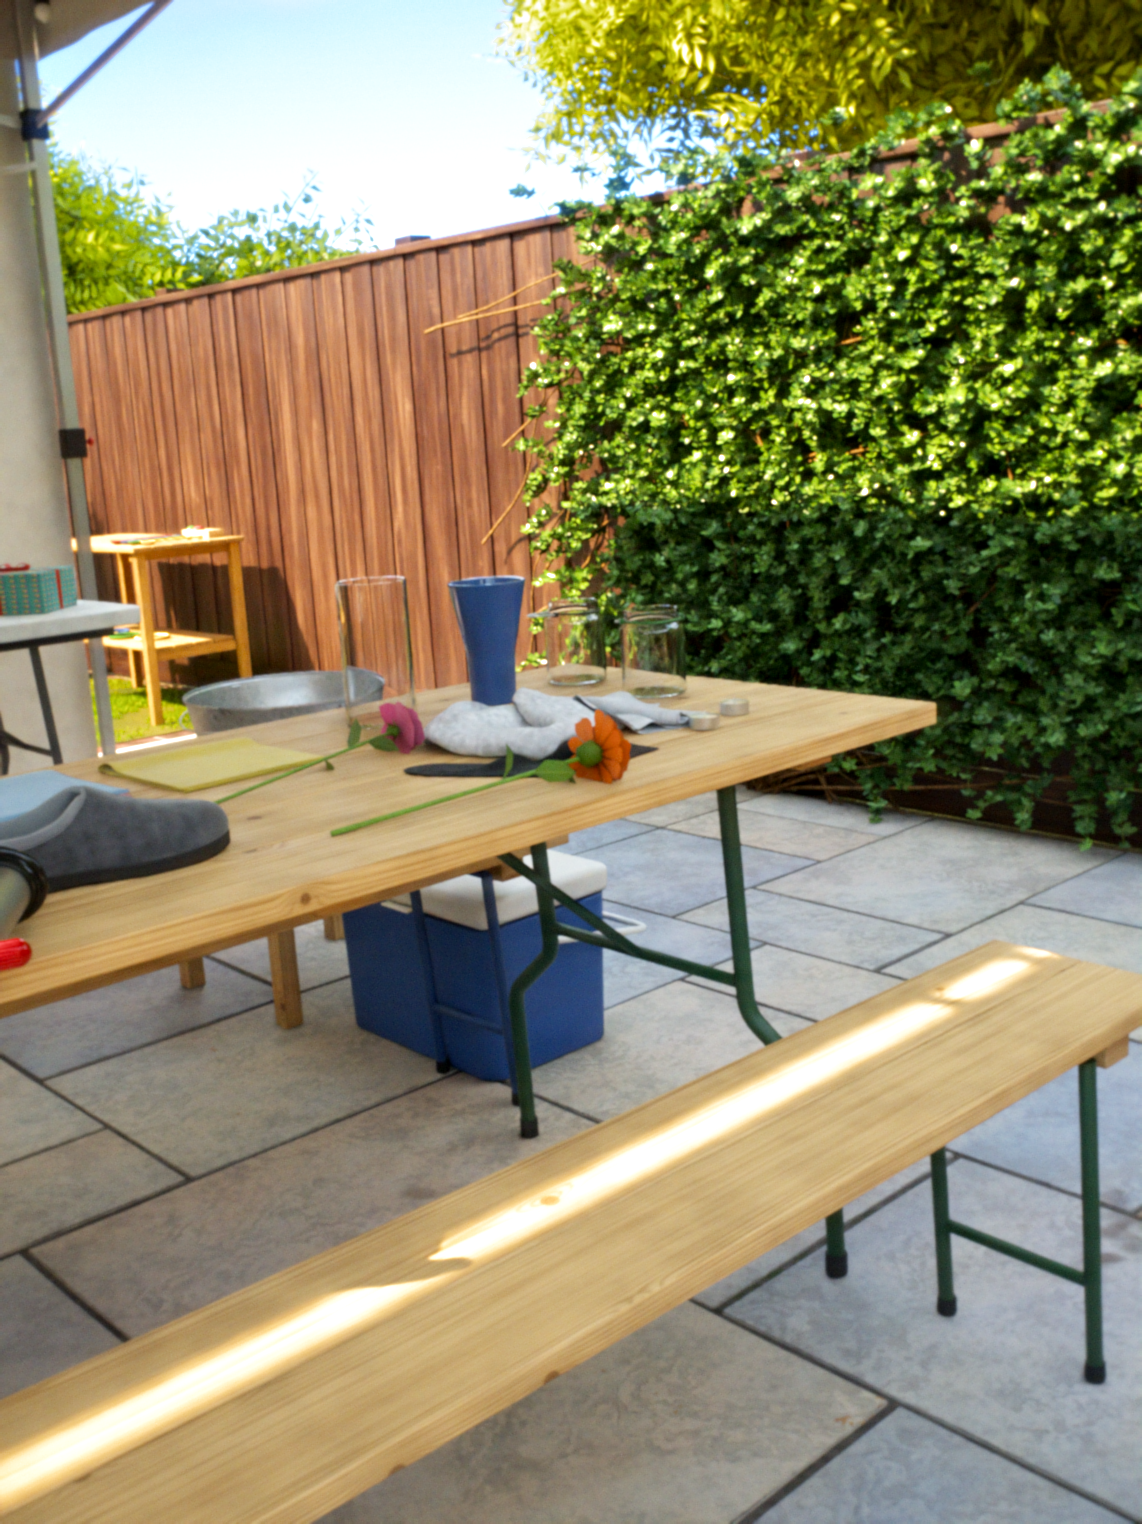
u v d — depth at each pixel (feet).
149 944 4.028
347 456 19.712
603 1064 8.970
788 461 13.828
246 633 21.488
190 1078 9.110
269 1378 3.632
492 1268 4.054
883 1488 5.295
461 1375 3.598
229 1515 3.164
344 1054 9.337
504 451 17.450
